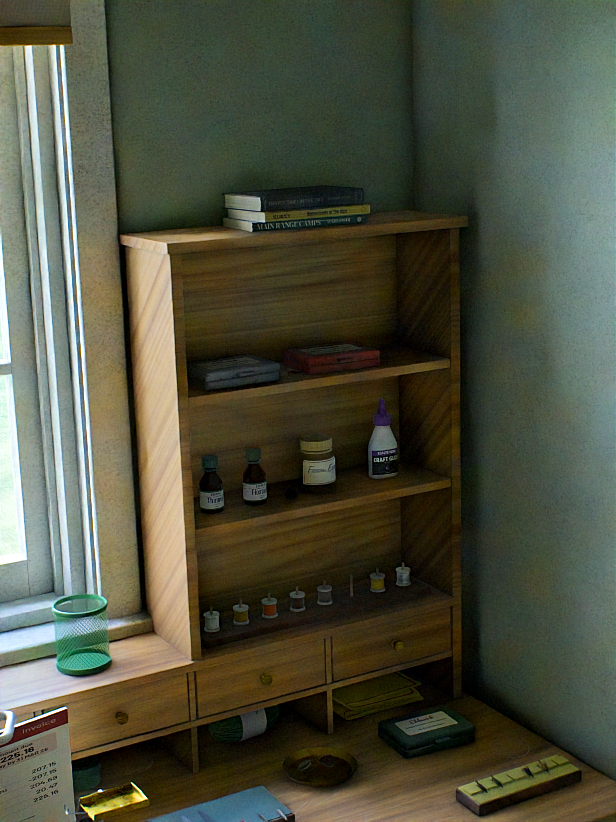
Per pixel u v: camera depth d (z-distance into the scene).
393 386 2.361
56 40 1.936
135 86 2.066
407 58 2.293
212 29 2.111
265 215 2.017
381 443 2.265
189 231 2.075
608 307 1.969
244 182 2.186
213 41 2.115
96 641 2.042
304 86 2.207
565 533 2.125
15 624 2.163
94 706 2.016
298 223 2.064
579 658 2.138
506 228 2.145
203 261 2.139
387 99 2.289
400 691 2.345
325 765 2.124
